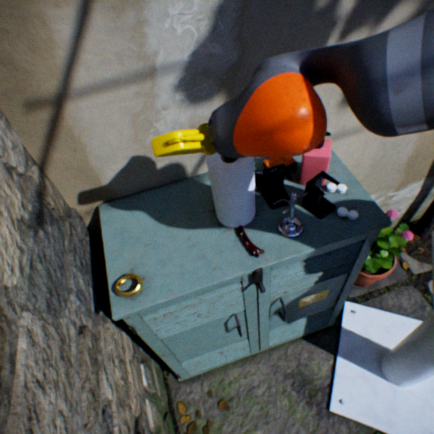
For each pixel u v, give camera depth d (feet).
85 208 3.695
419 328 3.881
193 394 5.203
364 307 5.657
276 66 1.722
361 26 3.041
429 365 3.924
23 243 2.353
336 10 2.855
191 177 3.744
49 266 2.571
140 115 3.036
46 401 1.976
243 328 4.271
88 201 3.630
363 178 4.931
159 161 3.506
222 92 3.114
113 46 2.528
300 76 1.662
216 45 2.763
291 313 4.401
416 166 5.126
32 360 1.967
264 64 1.776
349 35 3.070
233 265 3.016
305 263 3.301
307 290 3.932
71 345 2.577
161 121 3.149
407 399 4.820
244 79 3.082
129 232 3.377
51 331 2.287
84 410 2.411
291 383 5.139
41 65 2.480
